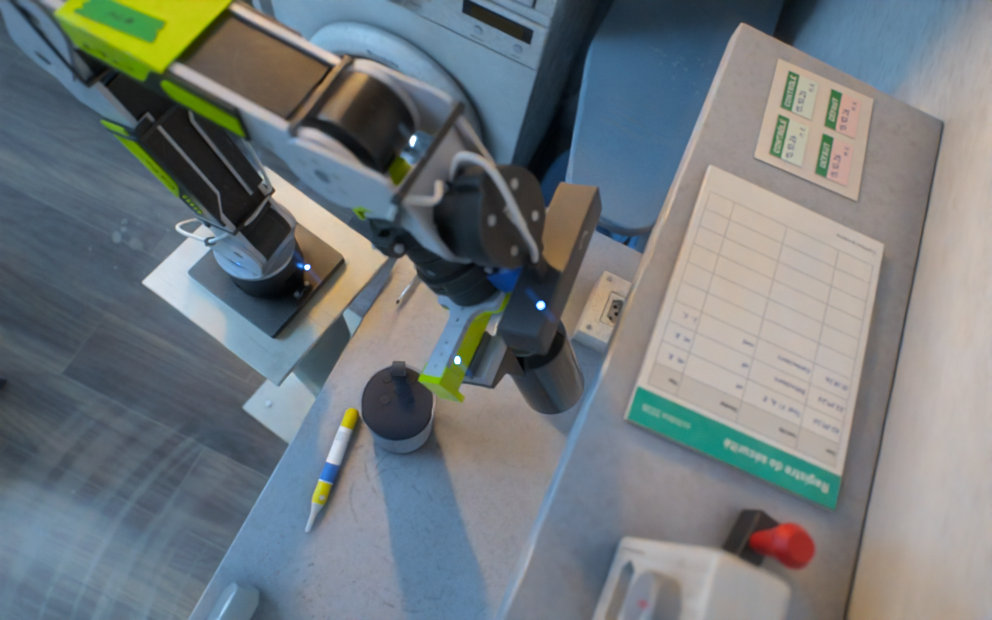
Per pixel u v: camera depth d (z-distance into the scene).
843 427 0.386
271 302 0.740
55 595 1.383
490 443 0.768
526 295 0.371
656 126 0.976
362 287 0.781
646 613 0.239
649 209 0.922
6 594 1.368
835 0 0.985
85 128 1.770
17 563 1.391
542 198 0.363
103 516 1.451
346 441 0.727
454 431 0.766
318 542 0.699
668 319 0.392
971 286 0.382
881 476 0.381
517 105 1.173
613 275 0.822
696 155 0.446
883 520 0.362
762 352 0.395
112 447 1.504
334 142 0.317
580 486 0.354
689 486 0.364
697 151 0.447
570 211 0.397
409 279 0.823
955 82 0.513
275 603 0.672
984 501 0.303
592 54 1.005
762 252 0.420
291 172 1.828
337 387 0.761
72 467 1.475
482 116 1.252
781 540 0.302
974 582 0.288
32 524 1.422
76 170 1.724
